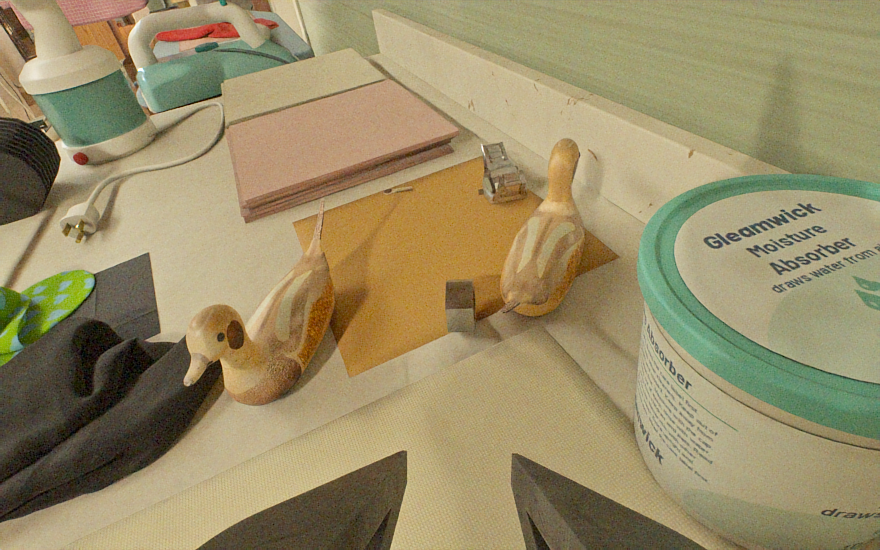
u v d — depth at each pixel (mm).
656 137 307
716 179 275
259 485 232
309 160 469
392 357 284
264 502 225
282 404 269
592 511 89
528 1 433
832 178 182
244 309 341
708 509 179
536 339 277
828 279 145
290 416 262
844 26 216
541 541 108
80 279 399
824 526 153
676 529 190
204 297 360
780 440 135
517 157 460
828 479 135
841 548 164
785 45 242
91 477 244
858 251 152
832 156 240
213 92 833
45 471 236
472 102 556
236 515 222
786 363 125
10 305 370
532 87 424
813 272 148
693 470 173
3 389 275
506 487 213
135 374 294
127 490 242
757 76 261
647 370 183
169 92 803
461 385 260
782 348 129
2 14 4768
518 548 193
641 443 210
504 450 227
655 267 159
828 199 174
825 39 225
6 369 292
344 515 87
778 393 121
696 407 155
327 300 302
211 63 819
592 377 252
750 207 178
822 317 134
